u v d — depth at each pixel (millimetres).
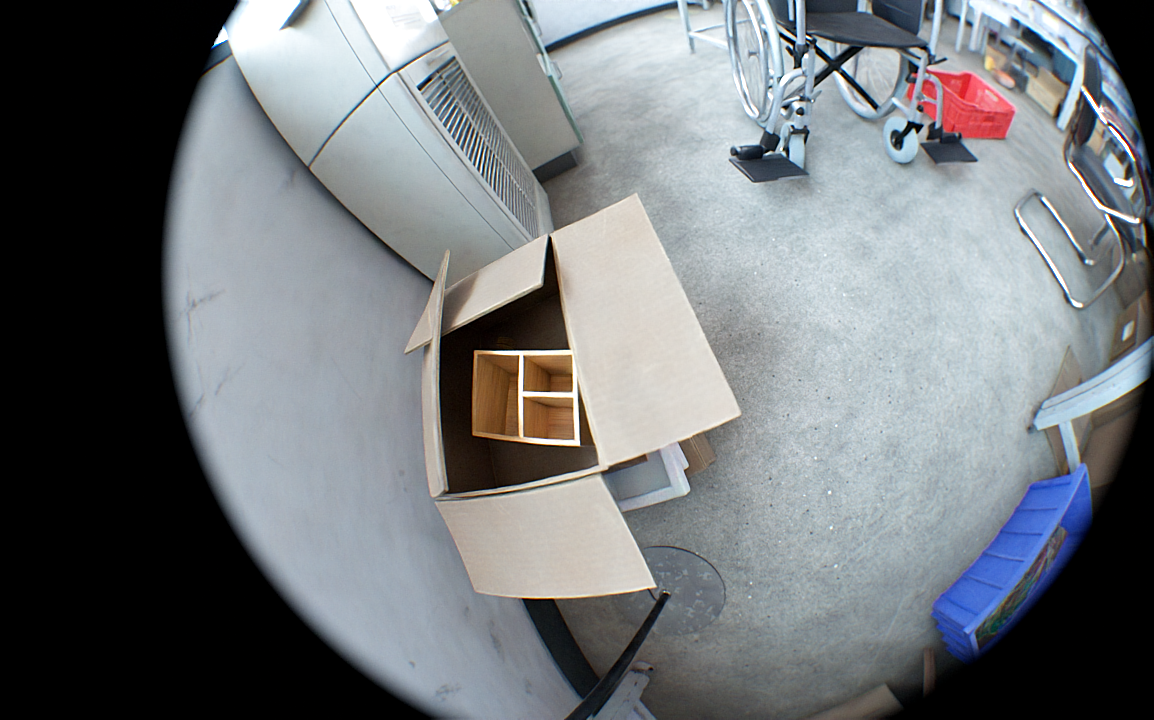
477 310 295
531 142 1079
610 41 2551
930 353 533
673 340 275
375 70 273
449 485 252
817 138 1016
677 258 863
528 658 200
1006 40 1644
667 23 2558
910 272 655
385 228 495
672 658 279
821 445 517
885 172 855
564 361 341
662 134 1234
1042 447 229
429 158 451
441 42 518
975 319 521
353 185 386
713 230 887
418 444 411
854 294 674
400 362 474
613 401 253
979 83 807
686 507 514
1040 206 560
